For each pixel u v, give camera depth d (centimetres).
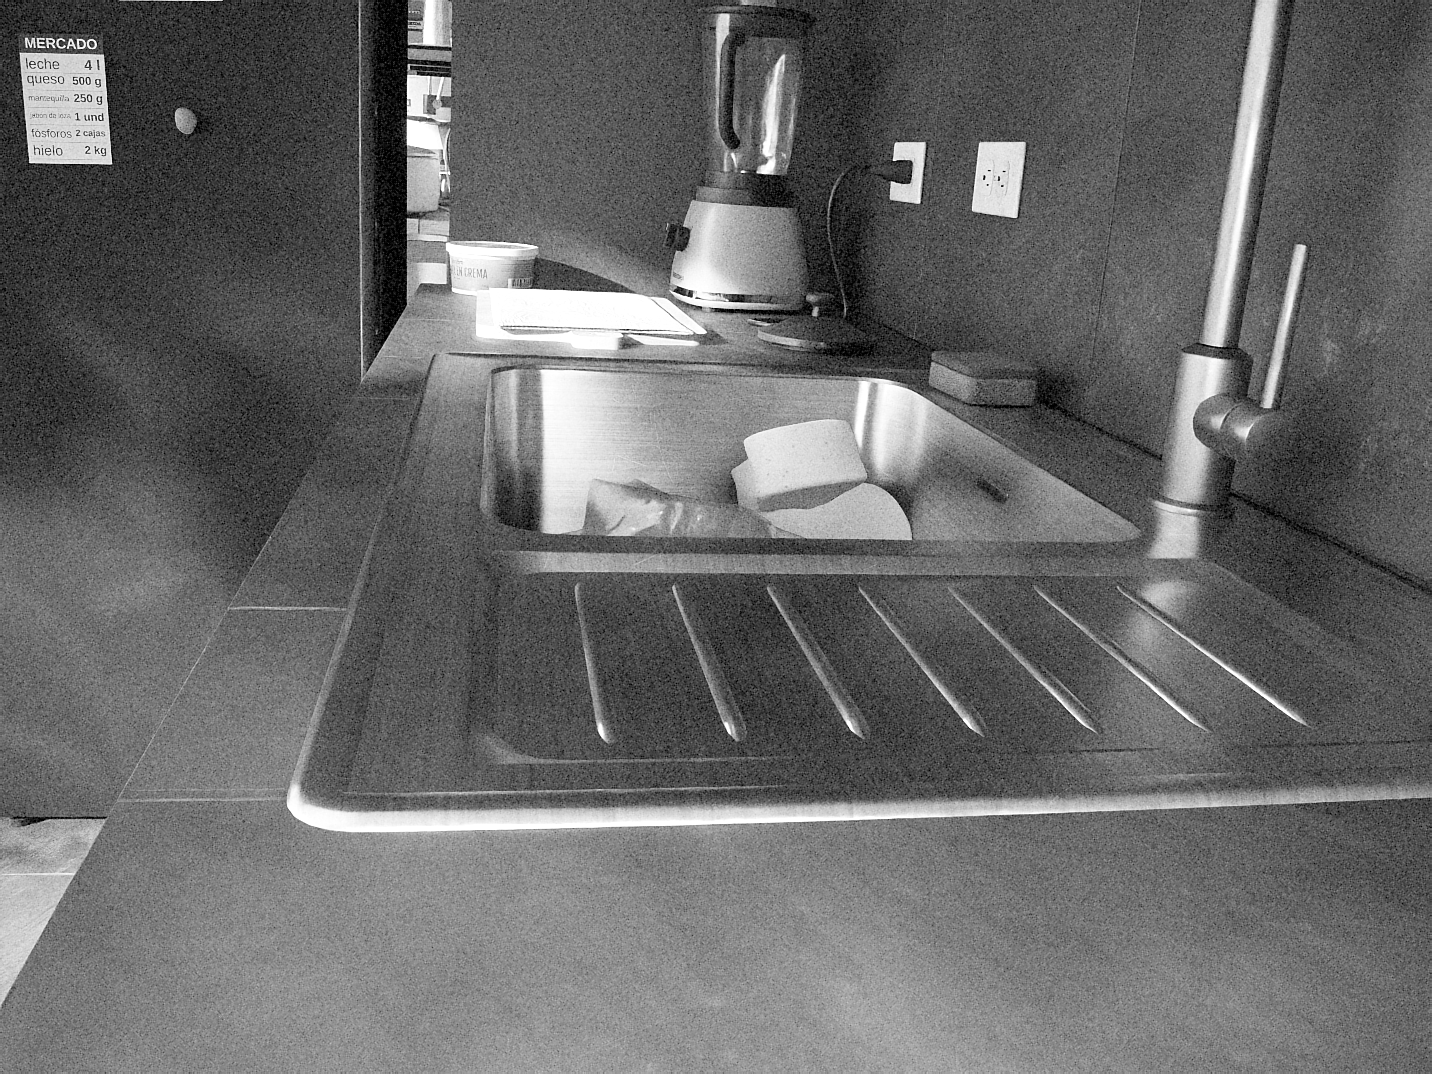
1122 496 78.5
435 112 420.8
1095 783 40.1
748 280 158.7
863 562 62.5
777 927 32.1
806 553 62.5
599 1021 28.1
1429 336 64.5
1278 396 68.5
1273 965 31.7
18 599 183.9
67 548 182.9
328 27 168.3
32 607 184.6
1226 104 83.3
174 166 170.2
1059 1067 27.5
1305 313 74.9
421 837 35.1
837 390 116.4
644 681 47.6
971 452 98.7
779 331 132.4
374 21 174.3
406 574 55.6
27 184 167.6
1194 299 87.3
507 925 31.4
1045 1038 28.5
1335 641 55.4
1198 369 73.2
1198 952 32.1
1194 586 63.6
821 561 62.1
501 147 168.8
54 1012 26.9
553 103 168.2
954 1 134.6
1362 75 69.6
